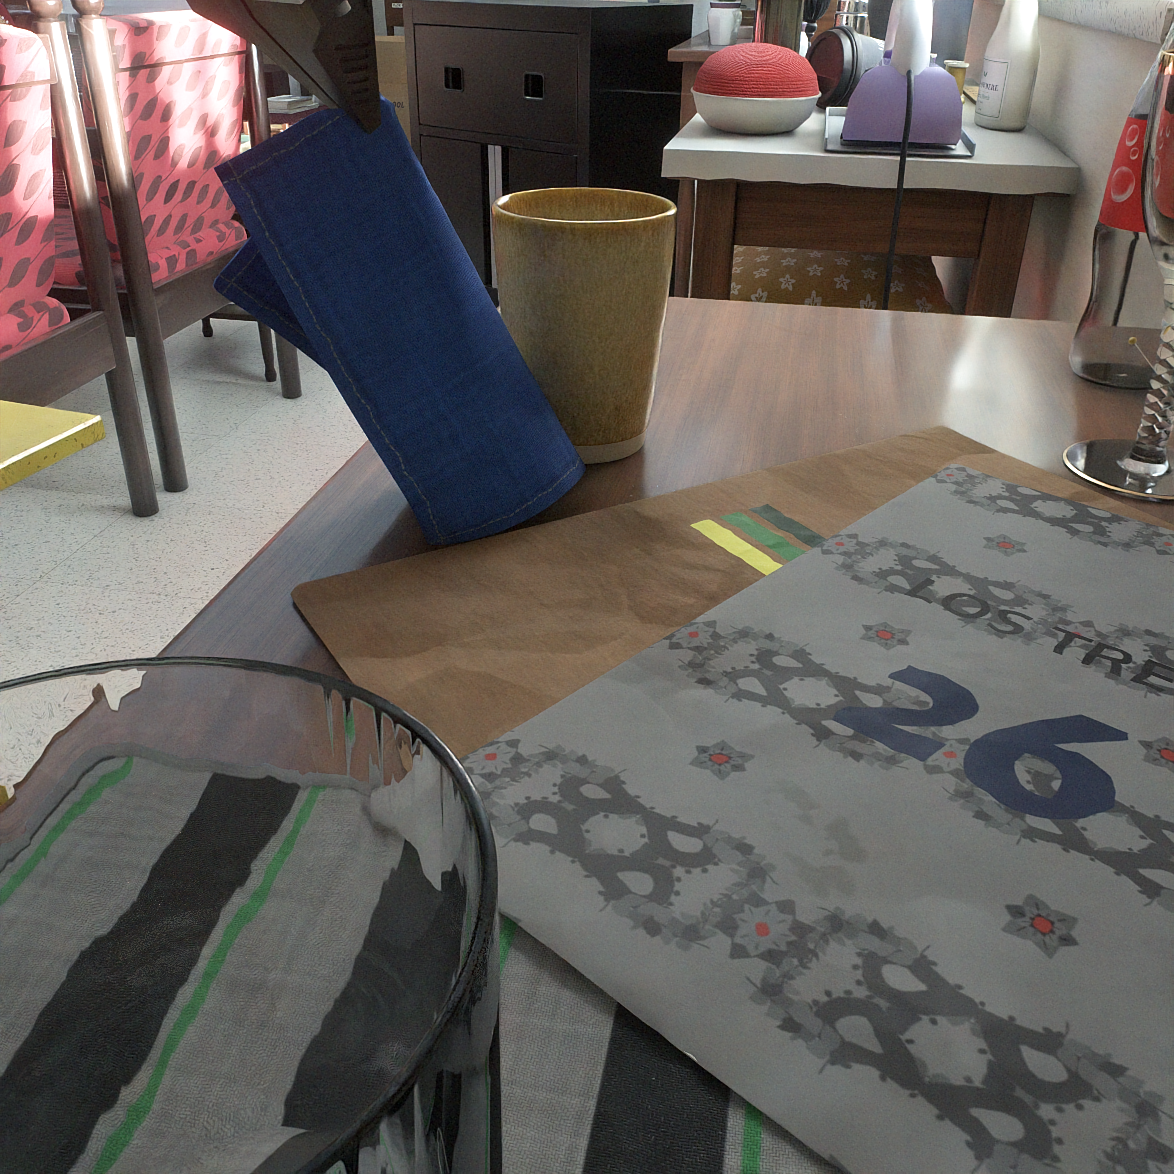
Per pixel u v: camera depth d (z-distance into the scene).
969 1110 0.221
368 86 0.380
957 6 1.769
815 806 0.300
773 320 0.724
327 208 0.398
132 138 1.971
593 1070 0.229
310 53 0.354
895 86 1.076
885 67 1.077
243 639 0.378
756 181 1.136
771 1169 0.211
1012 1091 0.225
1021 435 0.552
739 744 0.326
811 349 0.671
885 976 0.250
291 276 0.402
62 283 2.072
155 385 2.084
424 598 0.400
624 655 0.369
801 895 0.270
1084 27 1.179
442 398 0.419
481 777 0.307
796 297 1.683
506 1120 0.219
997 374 0.634
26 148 1.701
